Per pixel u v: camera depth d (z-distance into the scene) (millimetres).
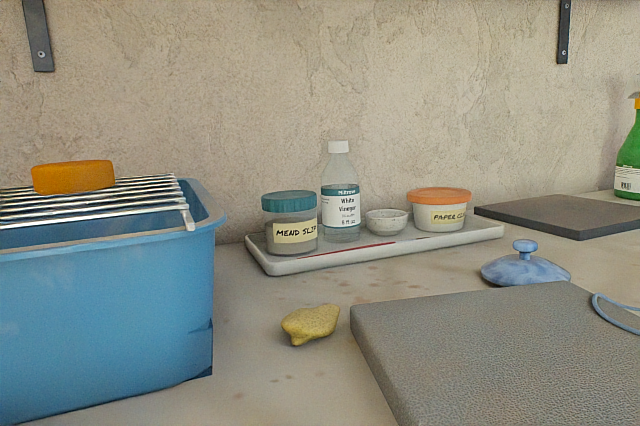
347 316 402
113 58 574
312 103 676
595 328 307
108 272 266
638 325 308
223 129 637
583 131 876
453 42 741
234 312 423
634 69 895
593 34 842
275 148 668
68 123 569
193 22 599
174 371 301
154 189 381
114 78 578
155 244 271
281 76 652
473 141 790
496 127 802
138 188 406
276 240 569
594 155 898
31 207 324
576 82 848
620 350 278
